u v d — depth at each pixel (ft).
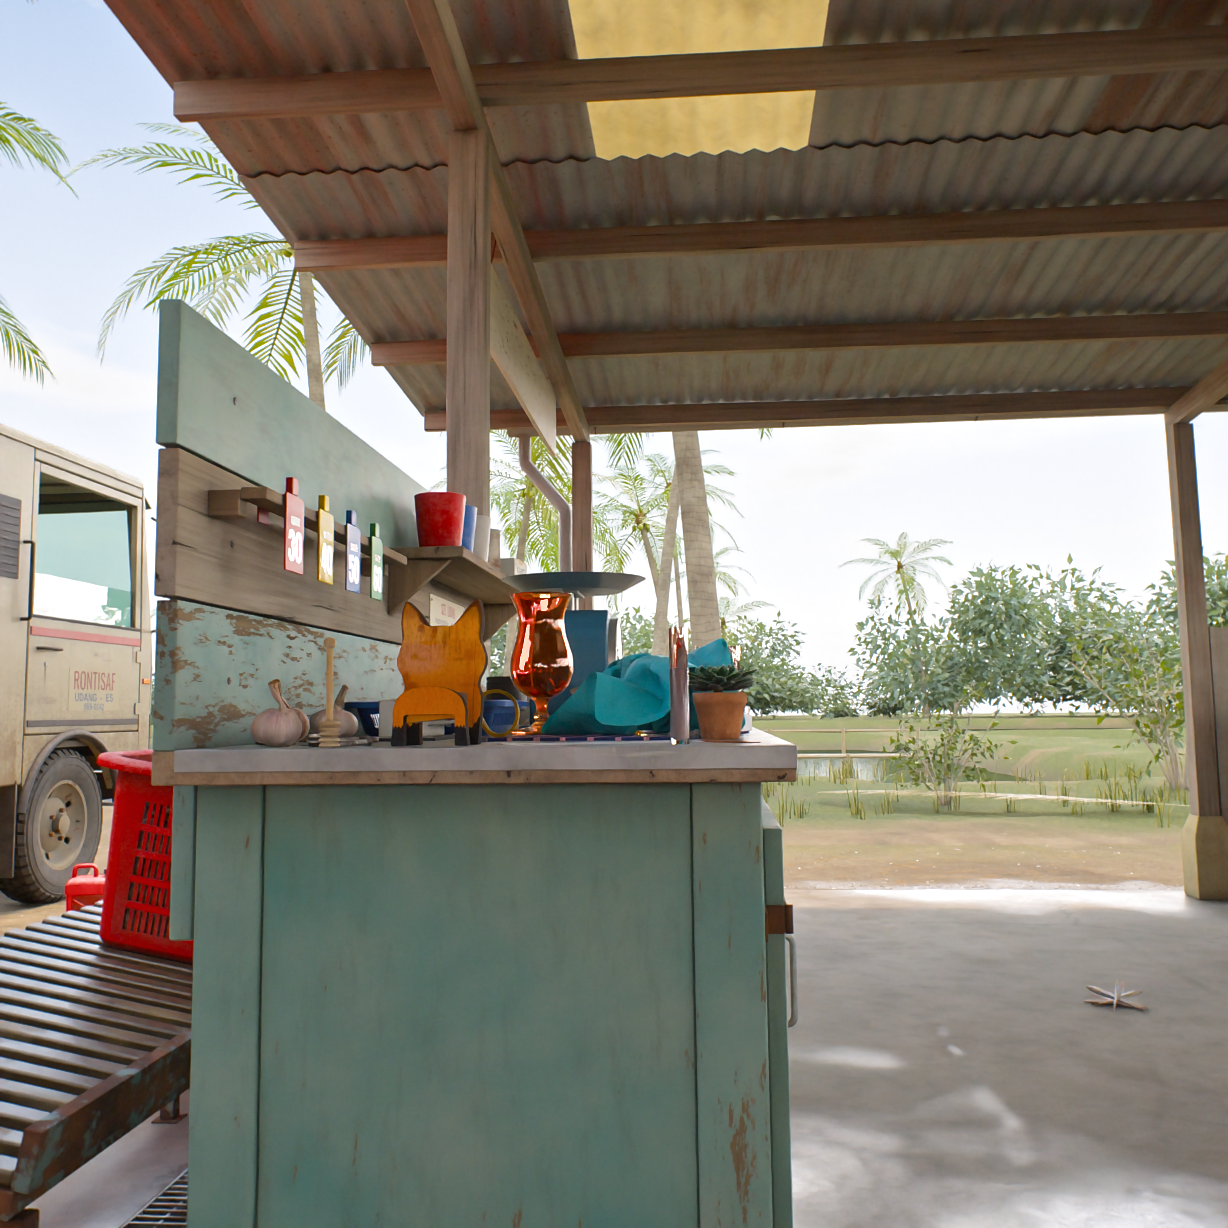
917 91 10.250
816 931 14.514
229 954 3.710
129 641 19.530
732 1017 3.556
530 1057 3.611
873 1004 10.914
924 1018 10.404
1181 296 14.517
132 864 6.358
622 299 14.624
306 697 4.873
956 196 12.042
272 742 3.798
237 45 9.654
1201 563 17.109
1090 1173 6.919
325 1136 3.640
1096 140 11.033
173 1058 4.663
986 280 14.027
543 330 13.739
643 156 11.301
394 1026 3.657
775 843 3.813
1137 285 14.253
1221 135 10.985
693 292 14.309
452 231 9.489
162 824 6.350
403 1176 3.607
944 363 16.713
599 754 3.540
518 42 9.609
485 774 3.567
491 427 18.521
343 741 3.820
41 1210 6.562
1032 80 10.128
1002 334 15.044
